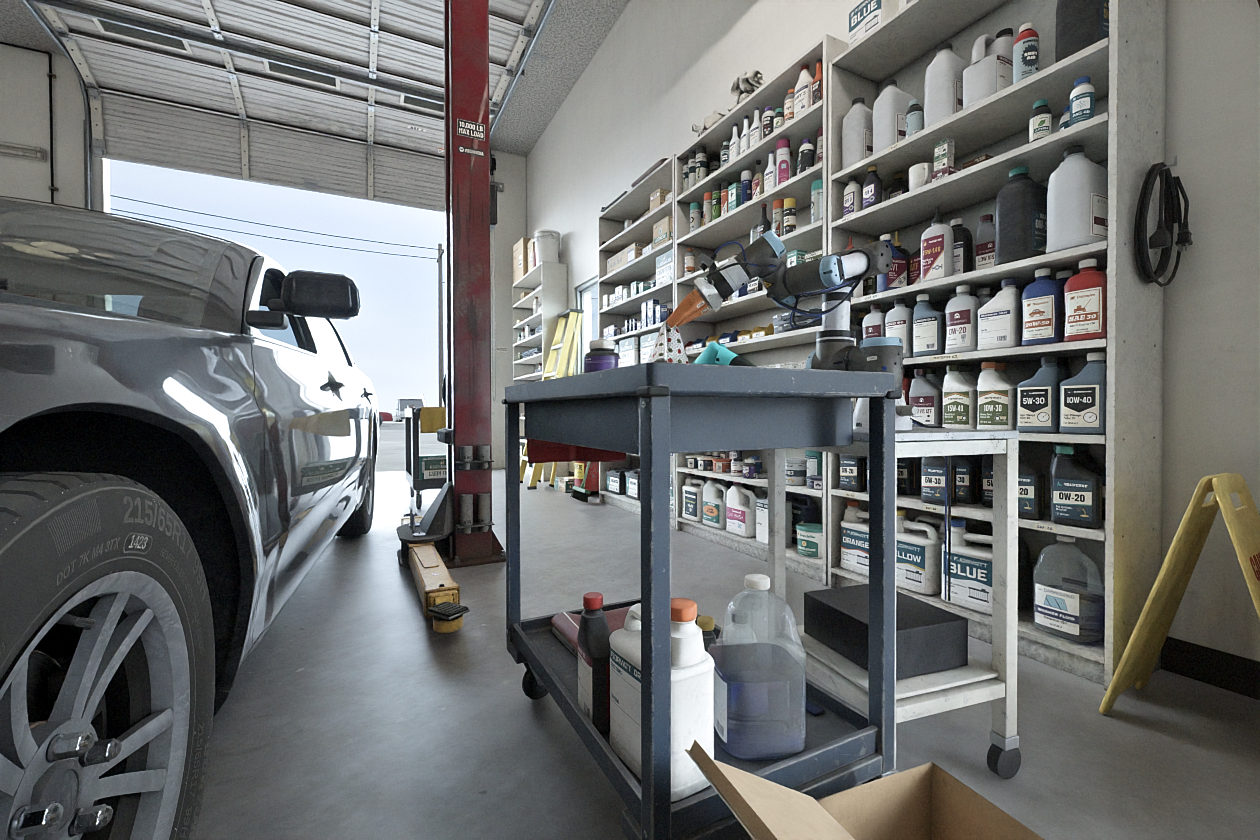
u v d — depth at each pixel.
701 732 0.822
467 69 2.691
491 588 2.311
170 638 0.757
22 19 4.769
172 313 1.935
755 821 0.568
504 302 7.244
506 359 7.263
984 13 1.978
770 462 1.328
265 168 5.952
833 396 0.897
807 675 1.541
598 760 0.905
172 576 0.740
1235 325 1.434
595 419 0.949
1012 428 1.682
